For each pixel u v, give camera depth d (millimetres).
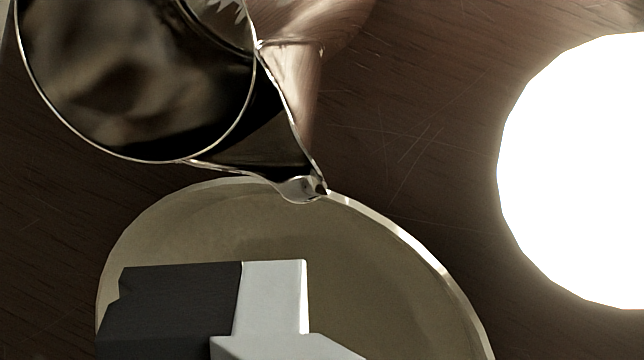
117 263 405
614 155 241
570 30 351
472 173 380
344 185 398
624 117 243
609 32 347
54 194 441
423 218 393
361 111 385
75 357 470
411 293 399
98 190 434
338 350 80
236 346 82
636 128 242
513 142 261
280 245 410
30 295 465
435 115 377
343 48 378
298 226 404
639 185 240
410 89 376
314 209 390
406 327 406
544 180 251
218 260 421
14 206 450
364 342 414
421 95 375
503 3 355
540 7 351
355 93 383
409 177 388
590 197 244
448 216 389
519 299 392
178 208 392
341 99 386
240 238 414
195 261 419
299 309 88
